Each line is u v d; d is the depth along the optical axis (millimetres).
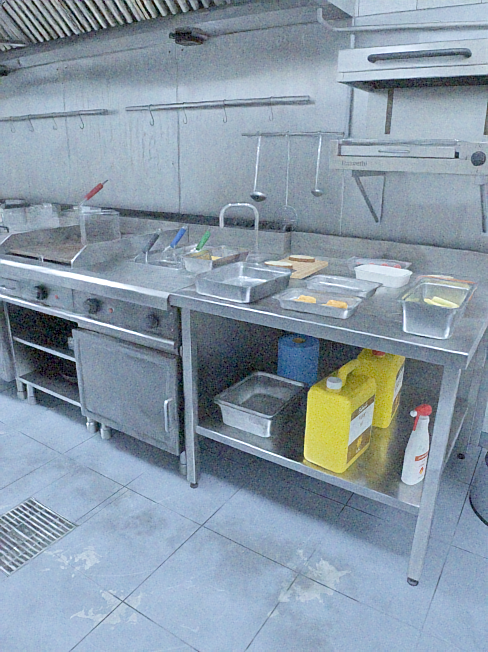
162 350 1896
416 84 1840
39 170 3539
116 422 2140
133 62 2804
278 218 2571
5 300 2365
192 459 1959
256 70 2405
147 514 1861
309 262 2142
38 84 3297
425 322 1304
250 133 2453
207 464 2173
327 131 2297
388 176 2202
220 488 2016
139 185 3041
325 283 1845
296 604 1483
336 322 1434
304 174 2422
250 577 1582
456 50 1474
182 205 2898
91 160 3214
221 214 2306
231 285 1579
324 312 1479
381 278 1828
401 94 1980
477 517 1849
